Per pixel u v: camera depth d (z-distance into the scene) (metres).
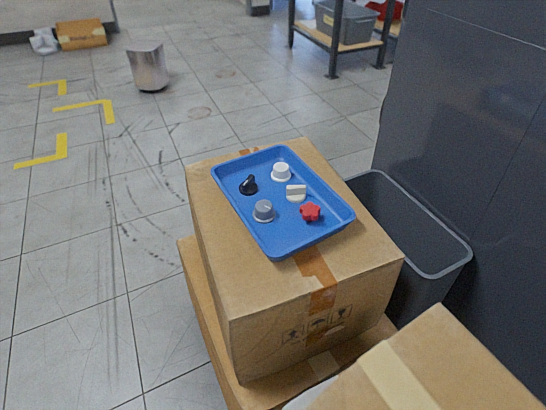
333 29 2.363
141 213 1.461
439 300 0.870
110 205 1.494
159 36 3.174
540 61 0.577
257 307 0.528
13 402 0.923
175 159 1.754
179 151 1.807
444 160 0.813
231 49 2.958
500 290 0.767
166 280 1.216
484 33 0.650
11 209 1.464
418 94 0.832
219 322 0.735
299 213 0.676
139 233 1.378
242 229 0.653
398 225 0.999
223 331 0.694
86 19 3.016
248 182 0.705
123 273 1.235
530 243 0.676
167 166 1.709
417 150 0.883
